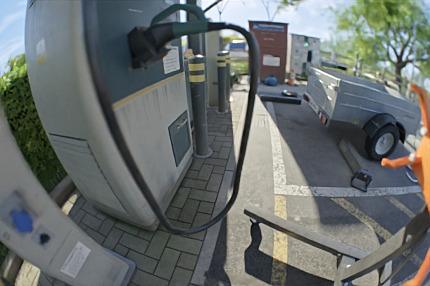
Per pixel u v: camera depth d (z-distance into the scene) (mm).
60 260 272
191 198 1125
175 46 852
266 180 1252
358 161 1219
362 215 832
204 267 700
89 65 248
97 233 804
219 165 1430
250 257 741
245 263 712
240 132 1913
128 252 736
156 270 664
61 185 1011
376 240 624
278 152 1559
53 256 252
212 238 858
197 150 1529
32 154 917
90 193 777
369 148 1269
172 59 852
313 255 689
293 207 1010
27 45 297
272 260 710
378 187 1014
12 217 129
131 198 666
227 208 845
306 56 4063
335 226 821
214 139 1800
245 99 2974
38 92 433
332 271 566
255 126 2045
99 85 279
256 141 1740
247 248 791
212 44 2093
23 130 832
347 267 442
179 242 830
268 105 2695
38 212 251
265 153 1555
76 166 638
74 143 524
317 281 542
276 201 1069
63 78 364
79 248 374
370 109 1230
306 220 906
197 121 1349
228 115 2344
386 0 3170
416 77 40509
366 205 896
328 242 622
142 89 657
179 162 1137
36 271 350
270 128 1984
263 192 1150
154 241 823
